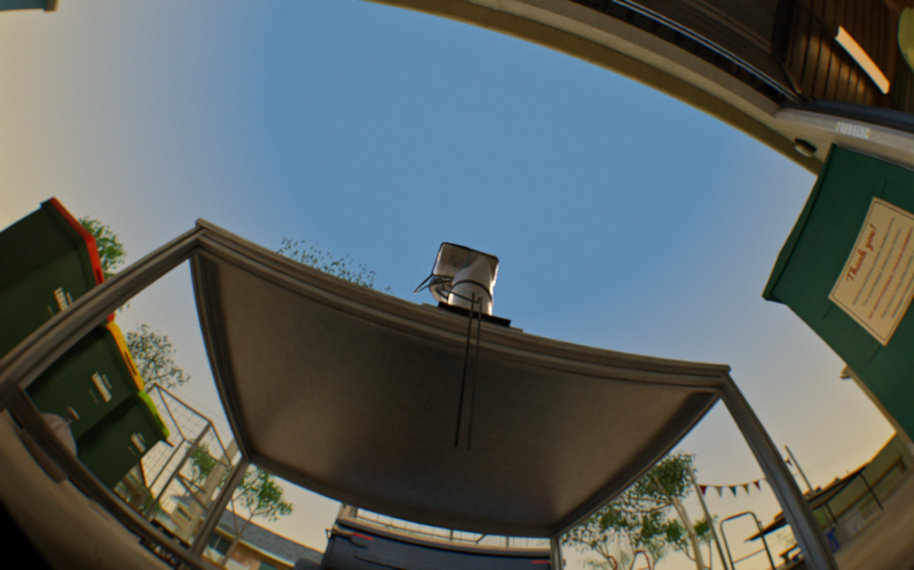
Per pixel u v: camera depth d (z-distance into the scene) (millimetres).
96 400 851
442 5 2074
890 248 886
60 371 648
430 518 1081
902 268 778
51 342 213
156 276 527
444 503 1039
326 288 709
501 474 937
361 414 864
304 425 917
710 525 1753
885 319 800
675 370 755
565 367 710
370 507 1049
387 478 991
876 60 1974
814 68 2096
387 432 885
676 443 818
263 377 855
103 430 871
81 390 756
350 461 969
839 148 1373
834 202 1363
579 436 857
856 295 1041
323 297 683
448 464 927
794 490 340
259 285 743
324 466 1007
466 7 2074
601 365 741
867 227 1074
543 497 997
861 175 1175
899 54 1879
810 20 1994
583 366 711
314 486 1052
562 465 912
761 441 509
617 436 859
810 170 2250
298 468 1044
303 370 823
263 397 891
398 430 877
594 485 965
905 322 669
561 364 707
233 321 792
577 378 720
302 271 721
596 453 889
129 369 1169
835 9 1916
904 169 857
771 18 1775
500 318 793
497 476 943
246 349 822
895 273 817
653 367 753
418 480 979
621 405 811
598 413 821
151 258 530
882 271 907
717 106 2162
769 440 505
